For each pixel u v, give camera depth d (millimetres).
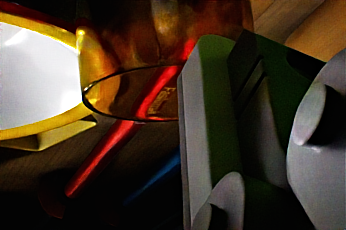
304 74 107
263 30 536
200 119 100
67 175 842
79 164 817
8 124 540
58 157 789
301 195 64
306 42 502
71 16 499
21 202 934
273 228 74
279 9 507
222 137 96
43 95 518
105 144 679
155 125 713
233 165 92
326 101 62
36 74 511
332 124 62
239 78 105
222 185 81
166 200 936
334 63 67
